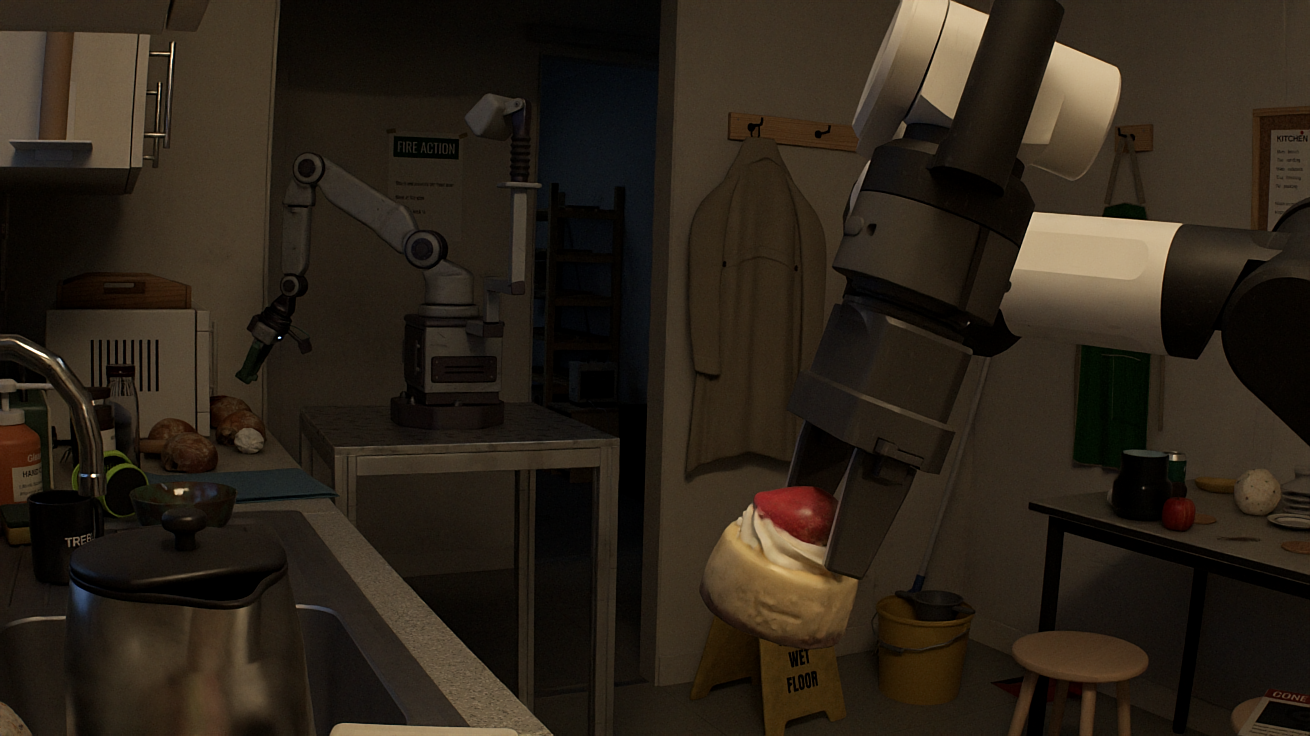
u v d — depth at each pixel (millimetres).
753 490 3496
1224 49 2947
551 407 6741
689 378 3360
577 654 3641
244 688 520
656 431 3363
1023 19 511
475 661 1054
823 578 553
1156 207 3194
